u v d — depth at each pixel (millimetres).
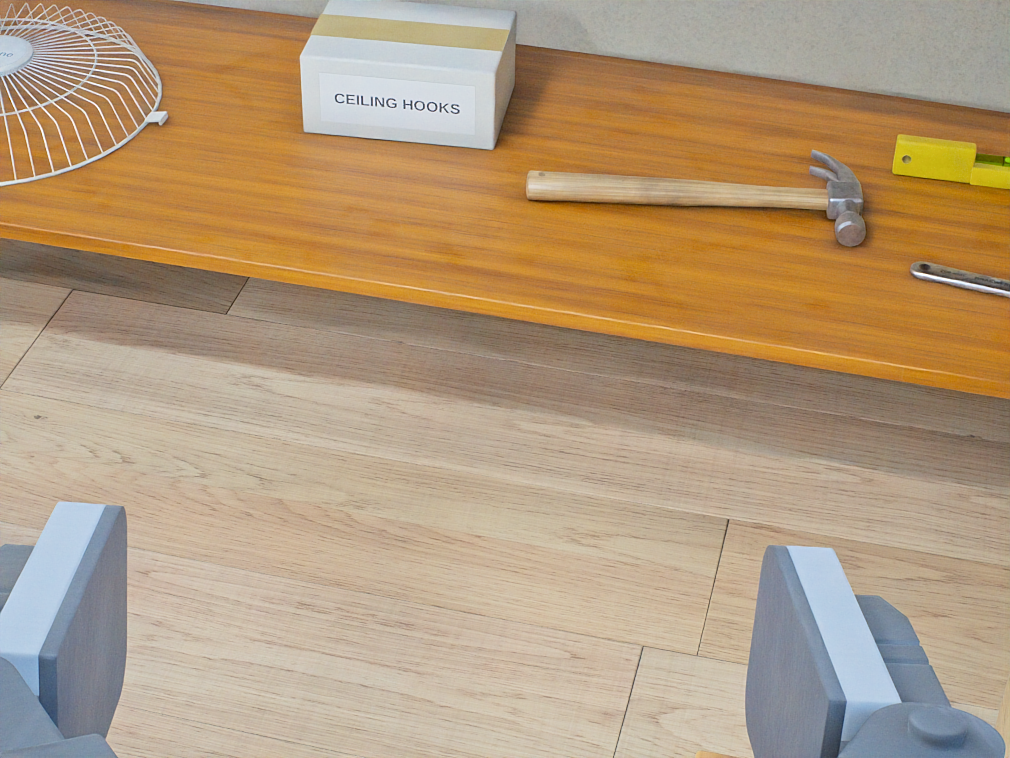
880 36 2073
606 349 2050
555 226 1801
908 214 1832
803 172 1890
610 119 1967
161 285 2129
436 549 1791
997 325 1687
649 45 2150
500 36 1917
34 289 2119
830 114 1986
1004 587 1761
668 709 1634
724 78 2044
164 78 2022
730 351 1672
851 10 2063
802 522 1831
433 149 1911
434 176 1870
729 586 1758
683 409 1968
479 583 1755
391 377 2002
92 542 184
